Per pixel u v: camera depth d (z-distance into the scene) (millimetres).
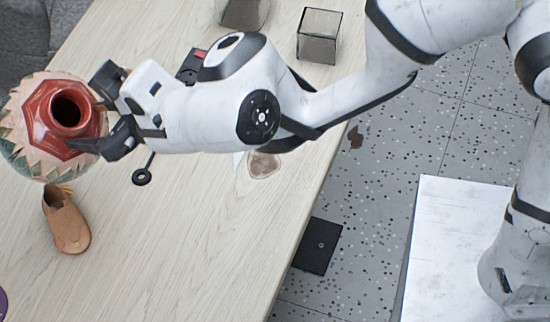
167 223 1506
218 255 1466
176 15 1811
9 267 1458
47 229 1503
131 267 1455
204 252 1470
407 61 1036
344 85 1134
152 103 1099
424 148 2769
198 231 1495
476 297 1533
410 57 1022
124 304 1414
